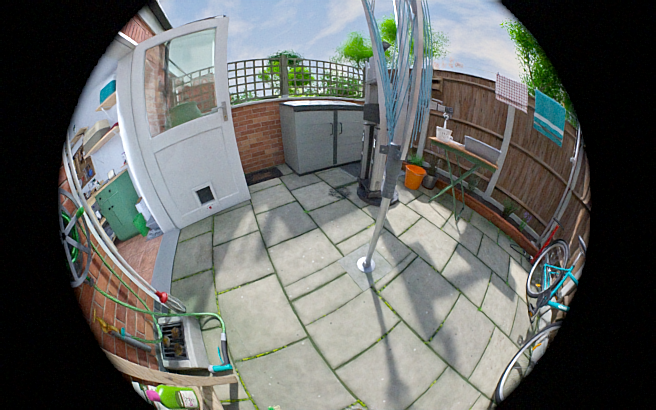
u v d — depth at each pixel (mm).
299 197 1628
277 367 419
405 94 340
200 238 1097
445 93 1413
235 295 736
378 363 429
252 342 514
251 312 663
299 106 1500
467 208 1390
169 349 236
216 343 451
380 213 674
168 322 364
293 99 1982
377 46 309
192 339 363
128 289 230
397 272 876
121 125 348
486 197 1370
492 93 773
